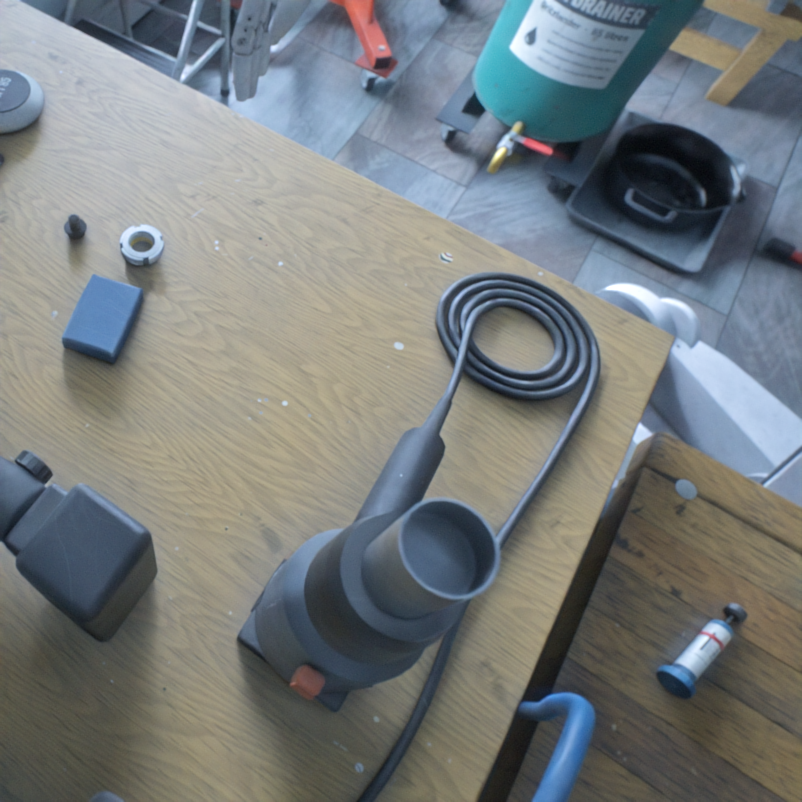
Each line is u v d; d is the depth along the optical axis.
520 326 0.572
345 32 2.103
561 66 1.507
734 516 0.552
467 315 0.569
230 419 0.531
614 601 0.519
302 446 0.522
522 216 1.777
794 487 0.849
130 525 0.391
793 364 1.582
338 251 0.606
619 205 1.765
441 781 0.422
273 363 0.554
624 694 0.490
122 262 0.599
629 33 1.403
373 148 1.882
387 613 0.273
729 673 0.497
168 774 0.422
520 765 0.470
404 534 0.255
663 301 1.118
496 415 0.535
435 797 0.418
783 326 1.629
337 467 0.514
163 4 2.157
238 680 0.447
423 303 0.582
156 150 0.660
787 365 1.581
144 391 0.542
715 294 1.670
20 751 0.427
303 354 0.558
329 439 0.524
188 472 0.511
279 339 0.565
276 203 0.631
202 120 0.679
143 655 0.453
